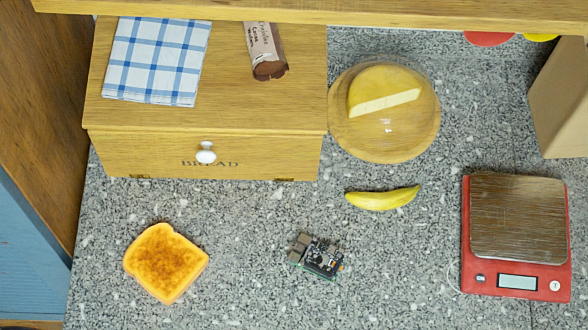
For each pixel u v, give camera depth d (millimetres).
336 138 1451
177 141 1277
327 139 1467
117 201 1399
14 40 1066
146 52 1279
